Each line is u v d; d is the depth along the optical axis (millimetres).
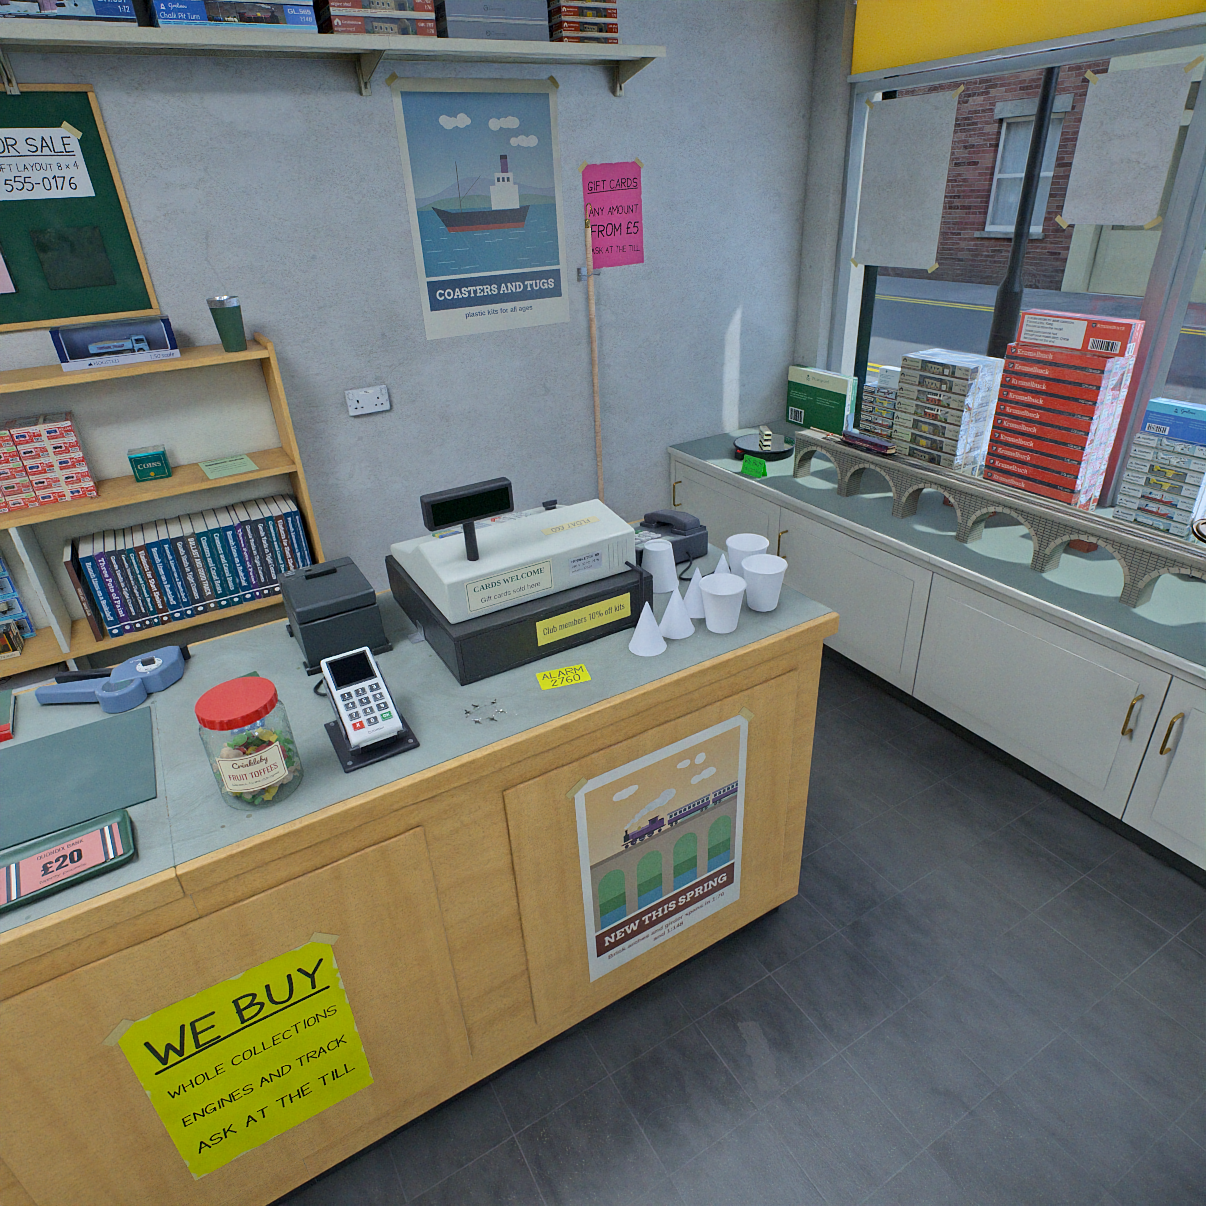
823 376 3492
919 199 3038
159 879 1013
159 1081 1169
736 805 1655
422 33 2245
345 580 1466
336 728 1269
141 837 1082
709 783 1577
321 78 2350
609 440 3374
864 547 2679
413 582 1519
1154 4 2193
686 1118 1584
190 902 1089
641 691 1335
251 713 1057
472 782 1267
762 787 1679
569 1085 1653
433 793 1186
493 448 3109
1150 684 1961
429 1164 1532
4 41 1855
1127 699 2020
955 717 2538
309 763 1206
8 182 2075
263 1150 1336
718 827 1652
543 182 2804
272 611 2894
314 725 1292
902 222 3130
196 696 1385
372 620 1454
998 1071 1637
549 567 1418
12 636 2352
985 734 2452
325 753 1226
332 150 2436
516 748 1237
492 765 1225
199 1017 1161
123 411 2410
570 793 1381
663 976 1857
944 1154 1505
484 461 3111
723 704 1504
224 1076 1229
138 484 2397
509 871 1392
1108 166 2448
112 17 1846
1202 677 1832
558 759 1346
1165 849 2089
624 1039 1736
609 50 2444
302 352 2616
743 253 3354
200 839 1073
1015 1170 1475
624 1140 1553
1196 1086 1592
